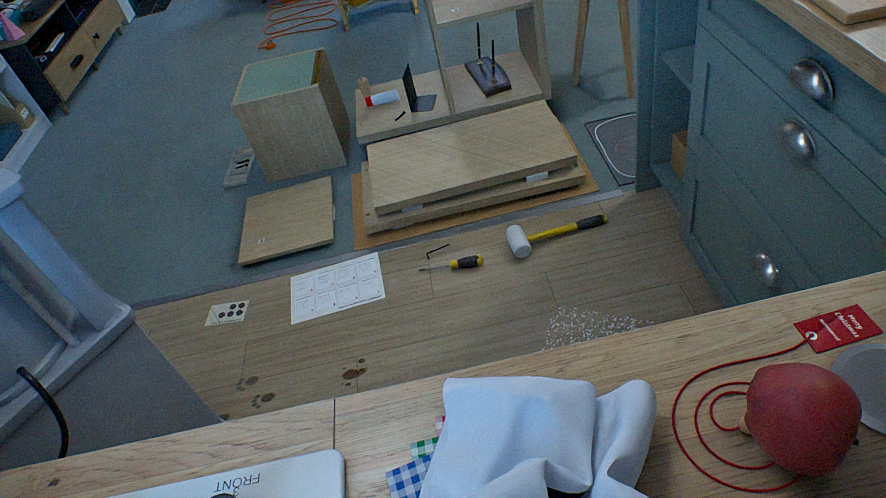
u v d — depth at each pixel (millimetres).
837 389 359
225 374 1742
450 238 1982
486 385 451
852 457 393
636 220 1882
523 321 1680
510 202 2048
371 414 486
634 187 1994
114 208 2503
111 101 3307
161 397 1392
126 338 1280
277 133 2276
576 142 2231
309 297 1906
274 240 2079
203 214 2347
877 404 409
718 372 456
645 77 1691
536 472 358
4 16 2924
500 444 419
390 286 1875
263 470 459
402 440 464
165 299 2024
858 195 868
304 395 1637
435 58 2935
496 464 415
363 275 1932
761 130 1113
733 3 1103
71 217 2517
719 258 1444
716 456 409
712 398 442
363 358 1690
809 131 950
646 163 1896
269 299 1933
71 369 1189
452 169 2046
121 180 2659
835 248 967
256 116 2219
